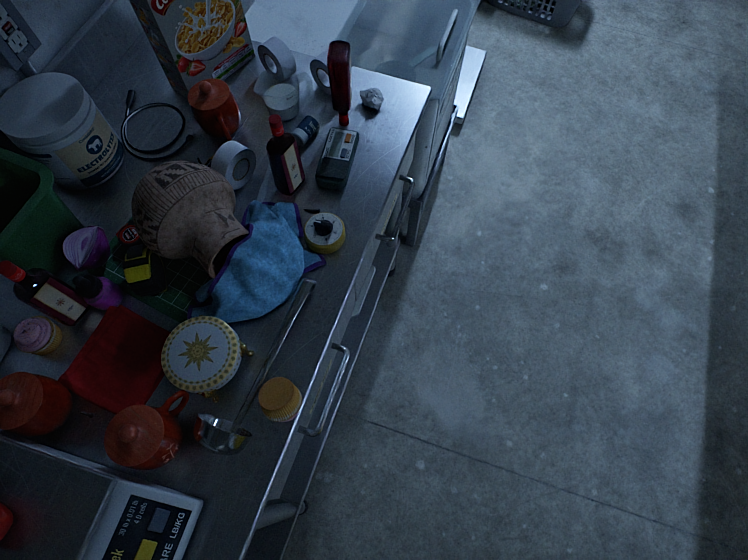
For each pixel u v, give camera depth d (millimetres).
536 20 2428
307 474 1289
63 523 559
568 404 1622
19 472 581
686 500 1502
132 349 747
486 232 1899
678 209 1970
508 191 1985
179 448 669
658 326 1750
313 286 797
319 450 1316
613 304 1782
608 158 2073
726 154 2103
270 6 1311
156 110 959
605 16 2472
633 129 2148
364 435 1564
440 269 1825
